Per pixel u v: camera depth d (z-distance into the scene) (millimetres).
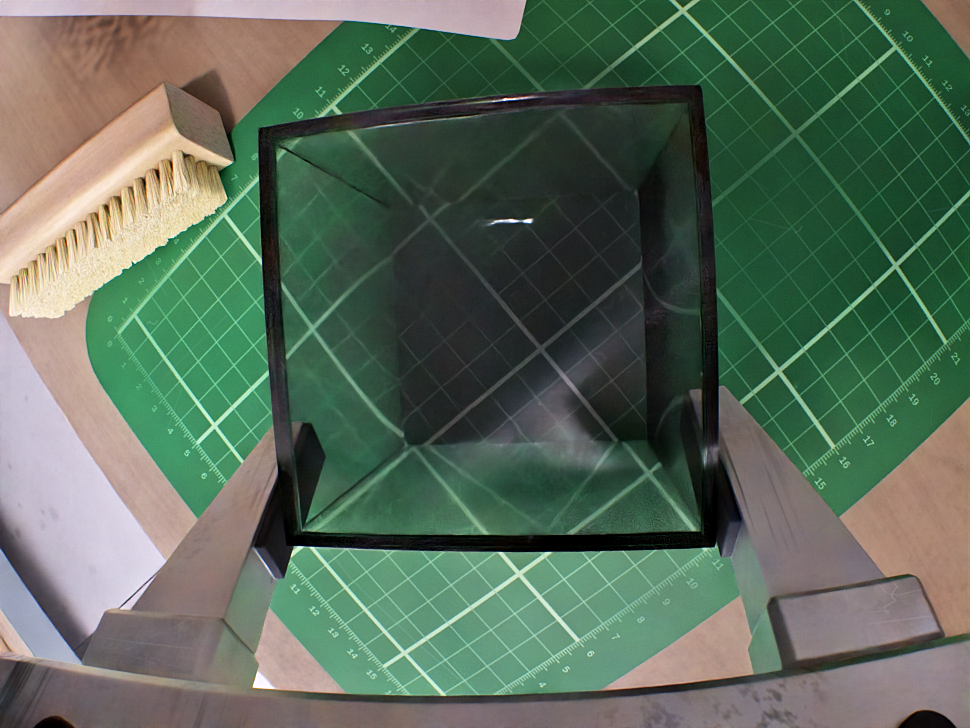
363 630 188
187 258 185
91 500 1210
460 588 182
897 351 156
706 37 155
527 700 53
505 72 165
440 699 55
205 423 190
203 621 81
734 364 163
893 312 155
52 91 193
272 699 55
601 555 174
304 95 174
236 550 94
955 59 143
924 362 154
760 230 159
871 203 153
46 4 189
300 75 174
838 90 151
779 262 159
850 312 157
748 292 161
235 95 181
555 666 180
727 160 158
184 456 192
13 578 1087
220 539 96
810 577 75
